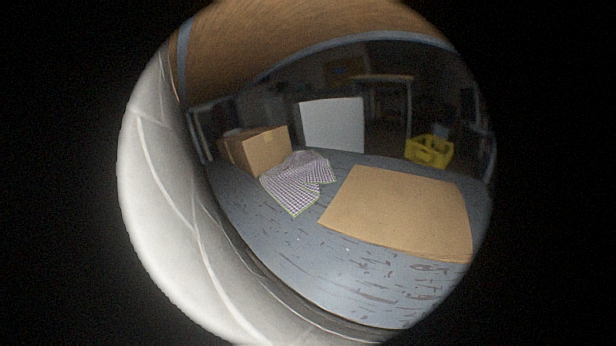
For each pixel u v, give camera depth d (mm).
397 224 225
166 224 53
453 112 1027
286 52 484
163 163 104
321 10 147
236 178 616
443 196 222
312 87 3181
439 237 135
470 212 112
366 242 230
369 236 224
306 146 875
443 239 123
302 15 175
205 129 5112
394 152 1003
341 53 2199
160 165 90
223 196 478
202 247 105
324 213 314
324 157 667
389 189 336
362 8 102
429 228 172
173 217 75
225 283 78
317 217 330
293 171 562
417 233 179
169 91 201
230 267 138
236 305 51
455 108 925
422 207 233
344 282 160
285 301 169
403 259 157
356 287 143
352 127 911
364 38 284
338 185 440
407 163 471
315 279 177
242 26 161
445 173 324
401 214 244
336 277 174
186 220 110
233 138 668
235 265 168
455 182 253
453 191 211
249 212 378
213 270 82
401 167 455
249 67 558
